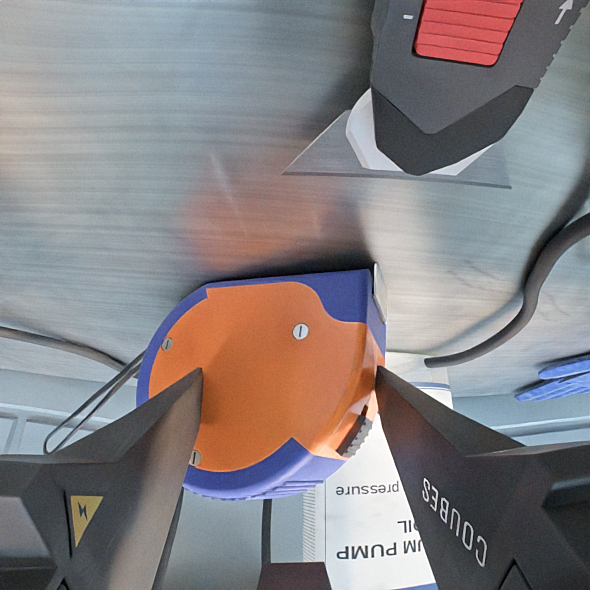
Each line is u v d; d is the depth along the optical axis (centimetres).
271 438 10.3
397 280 14.4
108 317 17.8
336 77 7.0
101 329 19.3
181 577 24.5
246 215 11.0
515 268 13.5
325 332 11.4
